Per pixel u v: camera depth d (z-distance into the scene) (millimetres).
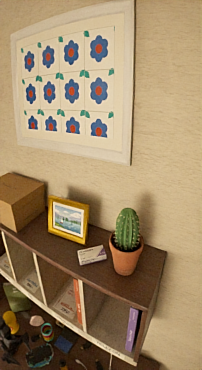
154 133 578
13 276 926
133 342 623
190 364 820
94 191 763
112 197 730
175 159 571
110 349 665
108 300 844
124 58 532
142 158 624
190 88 484
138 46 513
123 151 632
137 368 895
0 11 709
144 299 521
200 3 389
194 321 721
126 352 642
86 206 676
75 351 977
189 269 661
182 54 464
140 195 669
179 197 601
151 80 530
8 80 814
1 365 840
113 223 766
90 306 698
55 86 687
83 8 526
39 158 861
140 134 601
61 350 962
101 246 679
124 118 594
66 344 996
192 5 402
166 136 563
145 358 941
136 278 586
